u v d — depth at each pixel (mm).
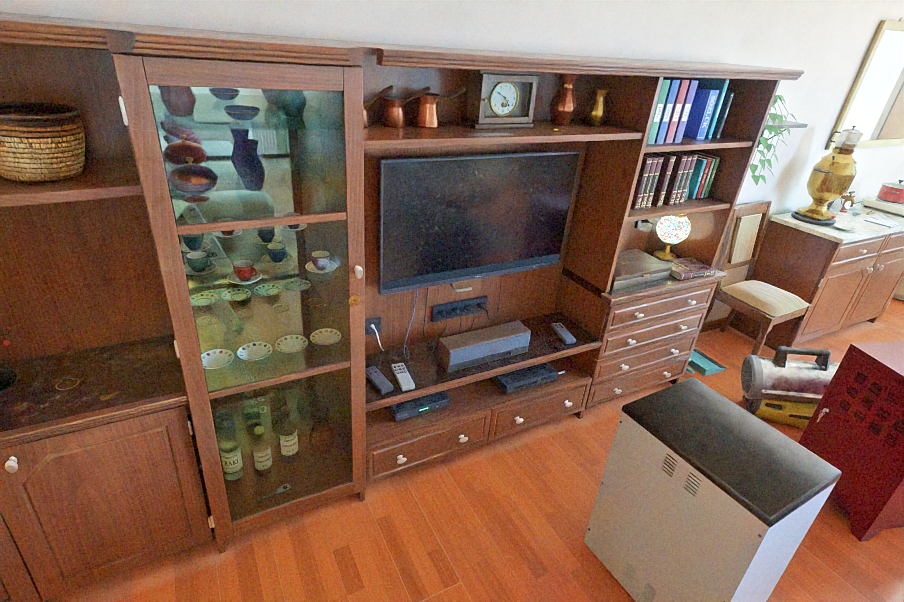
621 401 2854
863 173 3688
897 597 1958
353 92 1356
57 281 1570
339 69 1314
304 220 1449
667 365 2833
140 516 1656
